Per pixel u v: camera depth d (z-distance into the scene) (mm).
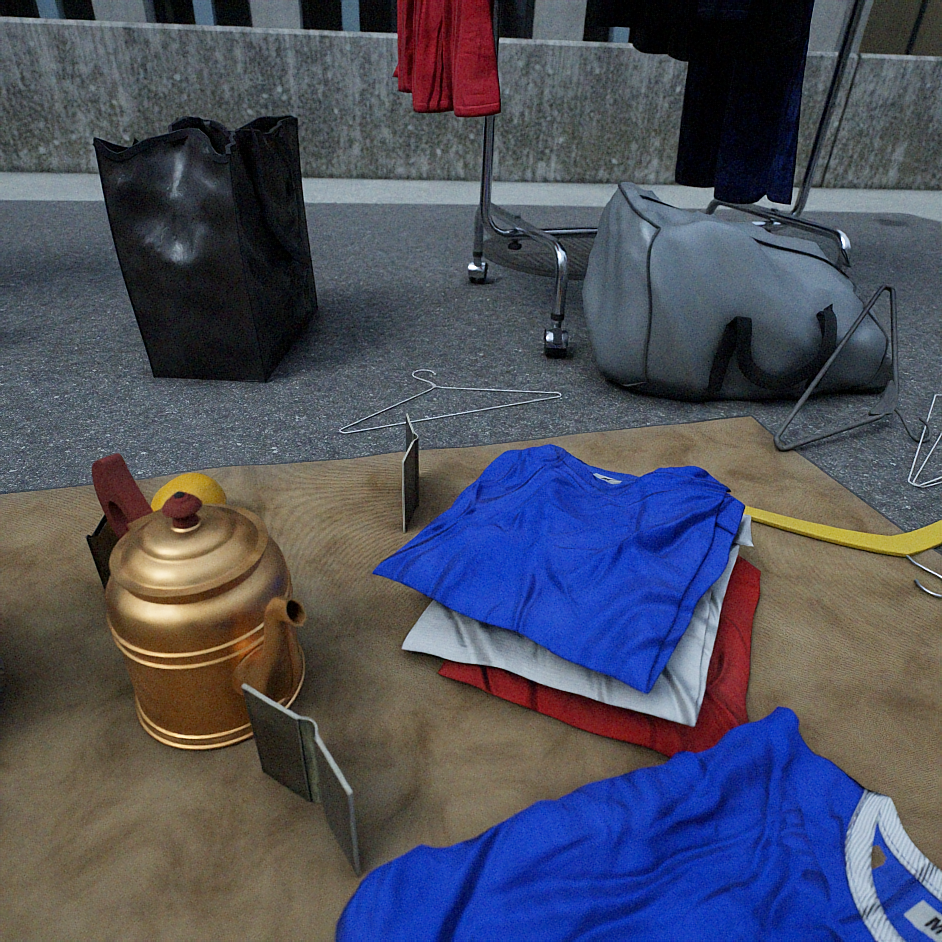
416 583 617
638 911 423
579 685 551
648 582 569
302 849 477
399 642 649
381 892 396
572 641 530
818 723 587
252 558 507
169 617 476
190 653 486
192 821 491
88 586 700
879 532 839
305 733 460
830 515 867
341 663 625
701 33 1318
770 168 1310
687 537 638
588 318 1171
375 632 660
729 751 506
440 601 596
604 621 541
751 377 1105
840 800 520
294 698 583
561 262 1230
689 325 1047
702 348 1070
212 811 498
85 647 629
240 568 497
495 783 527
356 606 691
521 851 418
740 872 456
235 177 1034
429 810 506
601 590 570
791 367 1108
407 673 617
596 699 542
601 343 1140
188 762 531
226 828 488
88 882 453
